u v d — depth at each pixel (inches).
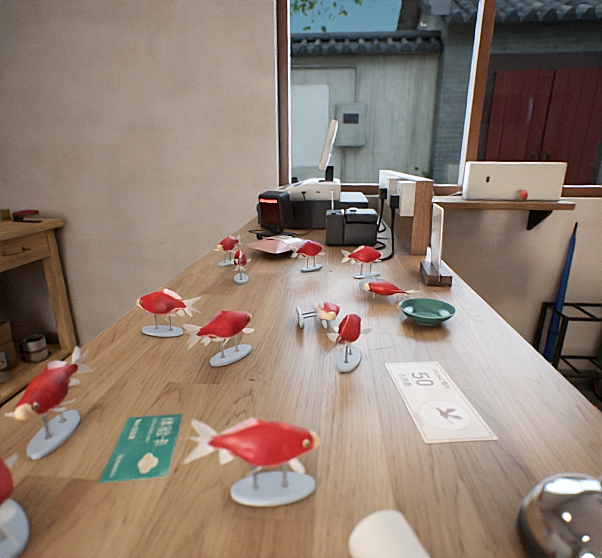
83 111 71.98
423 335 22.94
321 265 37.06
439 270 31.61
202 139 71.95
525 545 10.10
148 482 12.43
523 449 13.85
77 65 69.63
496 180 65.87
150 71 69.03
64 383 14.36
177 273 80.46
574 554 9.00
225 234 77.16
